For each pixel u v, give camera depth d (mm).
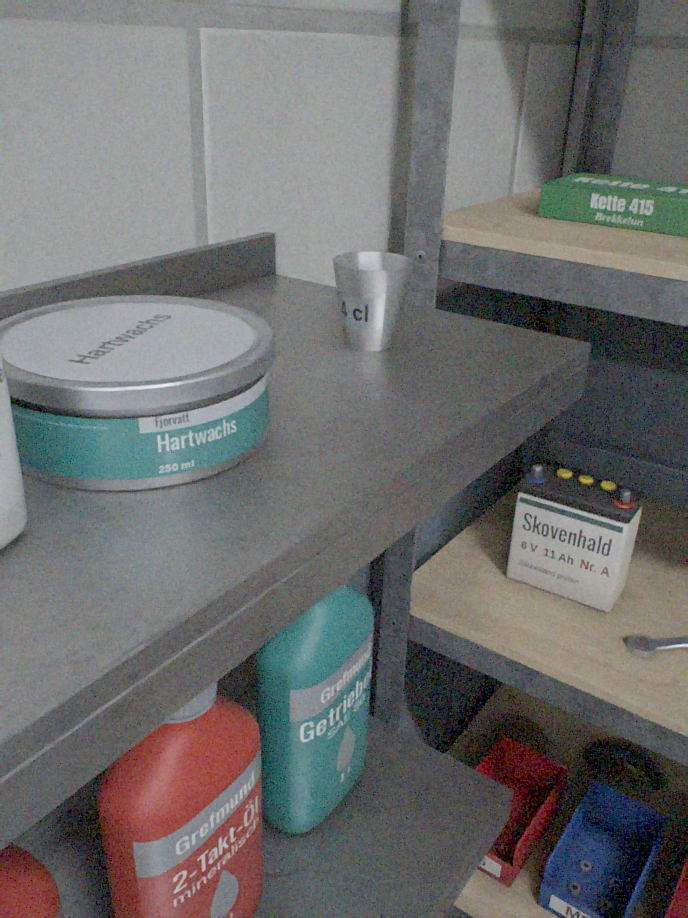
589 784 1199
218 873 511
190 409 319
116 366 323
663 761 1243
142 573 275
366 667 631
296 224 659
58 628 248
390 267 491
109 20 474
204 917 513
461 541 1019
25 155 455
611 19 955
